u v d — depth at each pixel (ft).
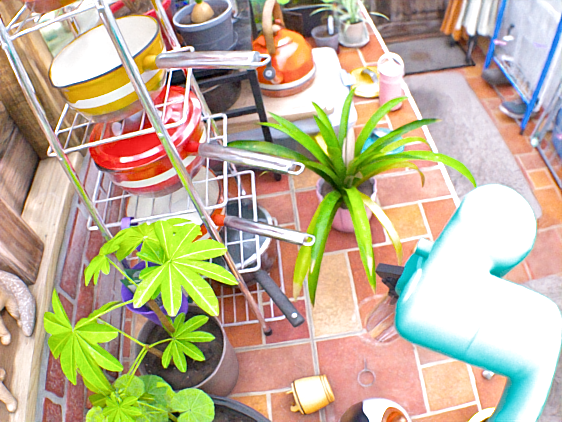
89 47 2.132
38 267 2.556
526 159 6.490
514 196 1.101
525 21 6.772
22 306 2.261
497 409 1.002
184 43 3.641
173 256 1.750
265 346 3.286
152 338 2.912
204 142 2.399
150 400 2.279
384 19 8.820
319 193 3.683
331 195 3.275
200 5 3.132
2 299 2.108
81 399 2.621
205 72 3.321
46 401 2.233
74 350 1.580
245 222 2.590
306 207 4.035
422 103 7.612
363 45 5.490
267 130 3.763
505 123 7.047
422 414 2.753
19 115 2.900
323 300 3.443
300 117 3.954
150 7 3.248
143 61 1.823
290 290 3.545
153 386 2.448
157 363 2.805
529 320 0.943
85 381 2.407
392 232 3.162
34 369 2.168
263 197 4.193
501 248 1.043
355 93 4.869
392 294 1.884
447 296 0.992
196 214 3.084
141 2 3.337
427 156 3.219
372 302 3.361
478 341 0.966
